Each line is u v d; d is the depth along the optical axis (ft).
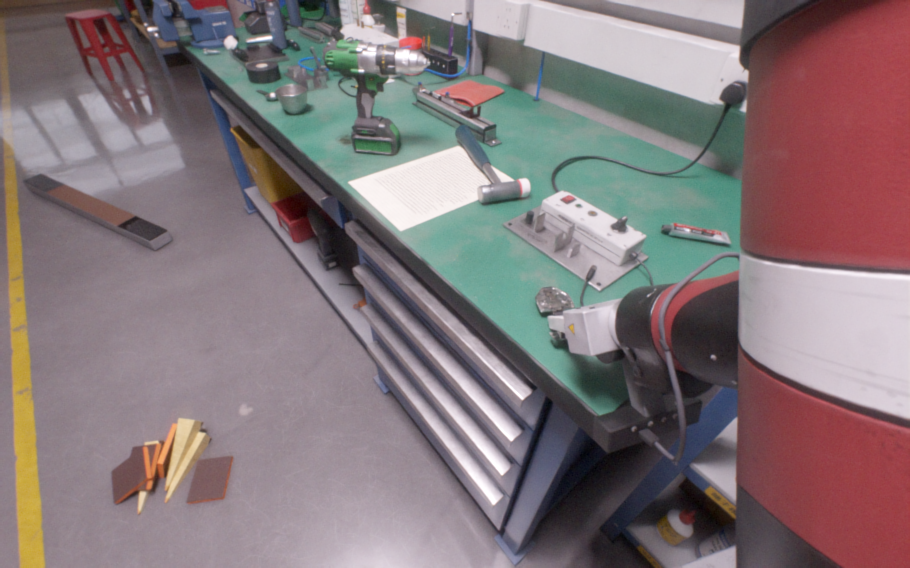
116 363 4.977
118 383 4.780
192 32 5.044
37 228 6.864
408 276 2.582
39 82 11.732
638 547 3.414
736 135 2.978
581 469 3.696
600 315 1.464
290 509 3.847
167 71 12.186
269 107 3.847
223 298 5.775
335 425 4.448
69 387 4.734
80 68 12.642
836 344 0.309
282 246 6.616
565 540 3.696
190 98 11.035
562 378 1.771
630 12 3.197
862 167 0.280
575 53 3.433
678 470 2.665
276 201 6.017
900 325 0.273
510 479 2.789
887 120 0.266
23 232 6.781
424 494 3.958
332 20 6.305
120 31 11.784
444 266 2.280
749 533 0.433
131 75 12.257
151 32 4.846
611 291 2.157
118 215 6.808
